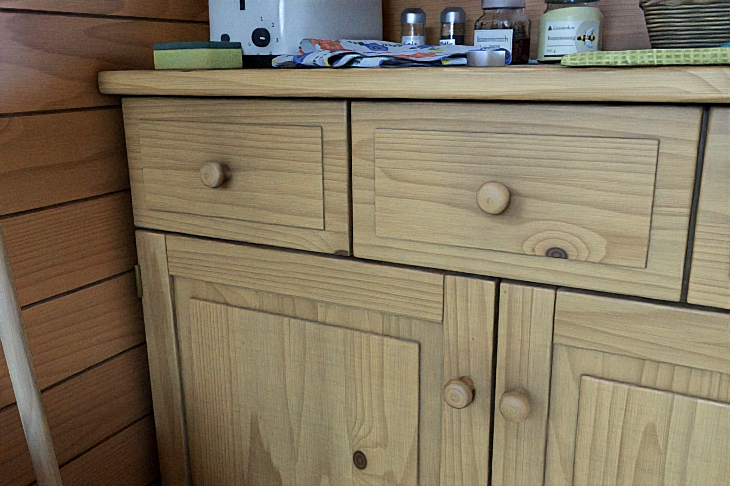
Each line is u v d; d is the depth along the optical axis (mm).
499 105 629
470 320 697
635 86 550
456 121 653
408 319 741
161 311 916
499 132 635
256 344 850
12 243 771
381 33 1031
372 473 810
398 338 750
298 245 779
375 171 705
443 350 721
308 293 789
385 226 715
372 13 991
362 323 772
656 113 567
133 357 954
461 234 675
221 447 927
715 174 557
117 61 870
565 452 690
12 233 769
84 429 892
